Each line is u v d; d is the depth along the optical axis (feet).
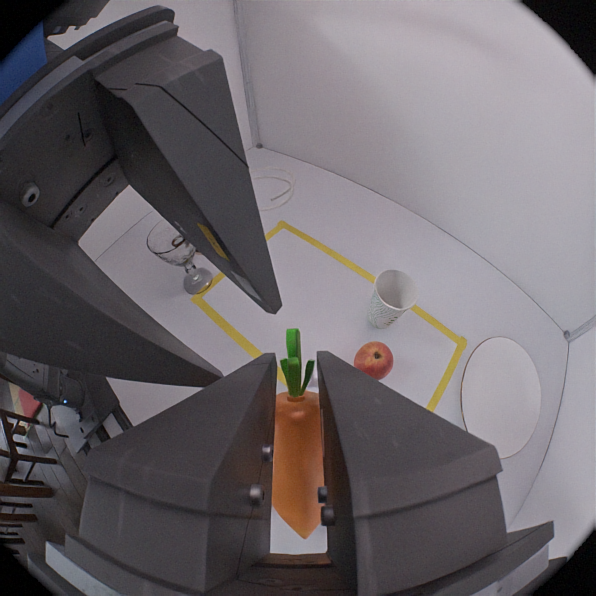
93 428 1.119
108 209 1.805
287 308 1.633
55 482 2.748
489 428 1.118
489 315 1.534
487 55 0.576
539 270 1.368
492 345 1.361
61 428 3.501
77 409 1.156
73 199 0.189
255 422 0.201
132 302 0.270
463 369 1.361
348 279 1.725
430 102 1.185
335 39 1.146
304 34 1.215
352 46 1.139
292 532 0.958
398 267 1.765
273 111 2.180
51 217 0.170
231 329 1.573
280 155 2.609
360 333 1.529
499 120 0.905
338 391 0.204
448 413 1.236
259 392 0.231
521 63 0.428
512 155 1.013
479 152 1.209
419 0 0.489
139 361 0.192
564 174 0.737
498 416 1.144
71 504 2.560
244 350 1.503
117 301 0.210
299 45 1.341
